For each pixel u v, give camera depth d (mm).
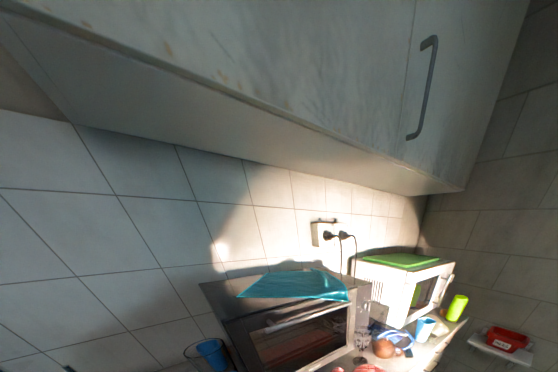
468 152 630
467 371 1369
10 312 335
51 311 367
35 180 293
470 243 1028
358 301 522
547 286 871
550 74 638
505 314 1044
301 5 220
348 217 755
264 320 341
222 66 204
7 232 298
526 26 632
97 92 220
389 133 389
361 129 345
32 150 280
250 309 341
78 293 380
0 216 288
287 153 410
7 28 143
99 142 316
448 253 1133
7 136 263
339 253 815
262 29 210
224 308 342
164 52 176
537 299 916
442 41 368
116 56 171
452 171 620
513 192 826
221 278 549
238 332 317
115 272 401
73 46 160
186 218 437
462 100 489
